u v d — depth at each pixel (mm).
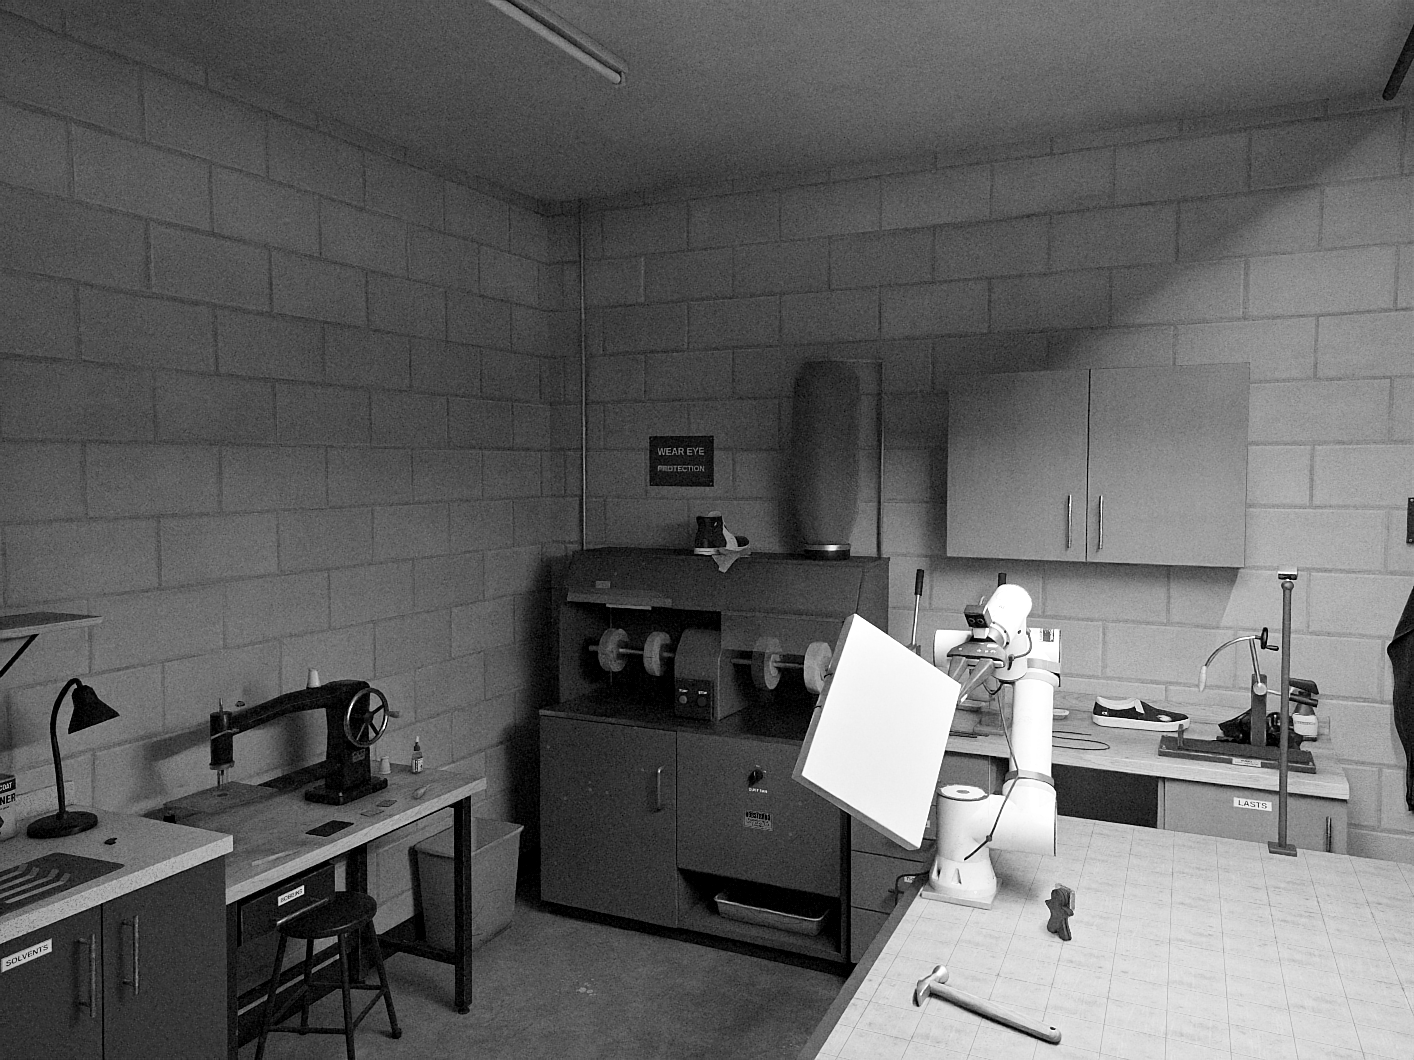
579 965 3741
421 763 3454
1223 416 3215
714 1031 3310
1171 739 3253
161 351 2949
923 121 3513
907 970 2028
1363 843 3396
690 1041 3254
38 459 2656
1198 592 3561
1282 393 3428
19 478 2617
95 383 2783
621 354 4474
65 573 2723
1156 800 3624
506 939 3947
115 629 2846
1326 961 2084
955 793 2374
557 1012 3427
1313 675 3430
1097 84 3190
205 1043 2475
